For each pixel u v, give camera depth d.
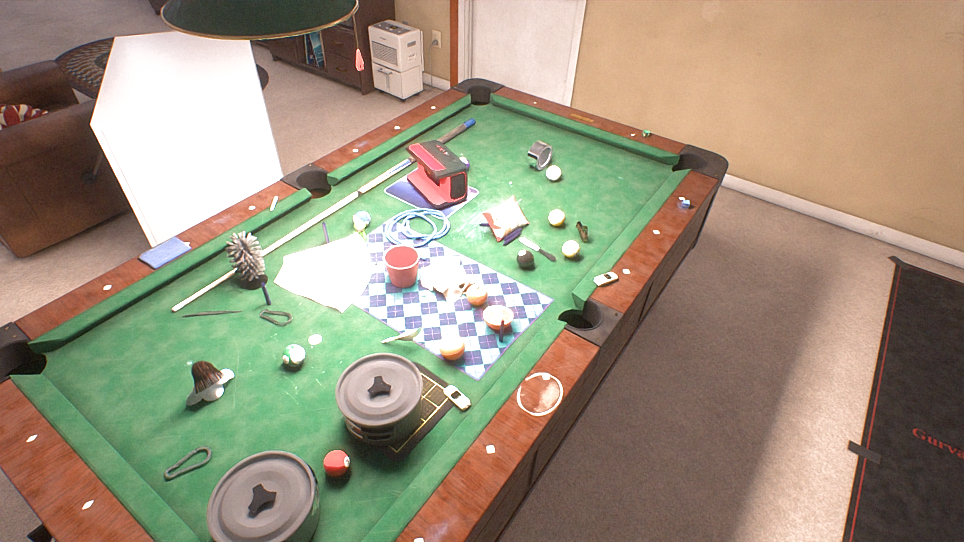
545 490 1.954
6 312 2.524
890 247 3.067
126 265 1.613
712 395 2.282
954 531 1.882
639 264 1.679
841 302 2.723
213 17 0.833
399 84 4.163
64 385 1.343
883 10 2.572
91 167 2.832
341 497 1.152
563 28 3.663
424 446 1.245
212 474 1.183
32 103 3.097
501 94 2.575
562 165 2.188
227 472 1.072
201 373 1.257
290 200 1.884
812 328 2.585
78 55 4.796
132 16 5.611
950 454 2.103
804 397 2.287
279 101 4.240
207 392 1.299
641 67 3.407
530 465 1.383
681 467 2.035
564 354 1.404
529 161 2.124
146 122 2.067
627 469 2.023
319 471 1.194
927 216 2.922
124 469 1.143
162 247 1.669
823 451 2.101
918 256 3.013
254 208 1.843
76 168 2.775
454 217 1.906
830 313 2.663
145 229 2.339
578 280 1.679
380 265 1.705
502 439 1.217
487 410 1.273
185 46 2.594
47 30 5.242
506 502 1.287
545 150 2.157
